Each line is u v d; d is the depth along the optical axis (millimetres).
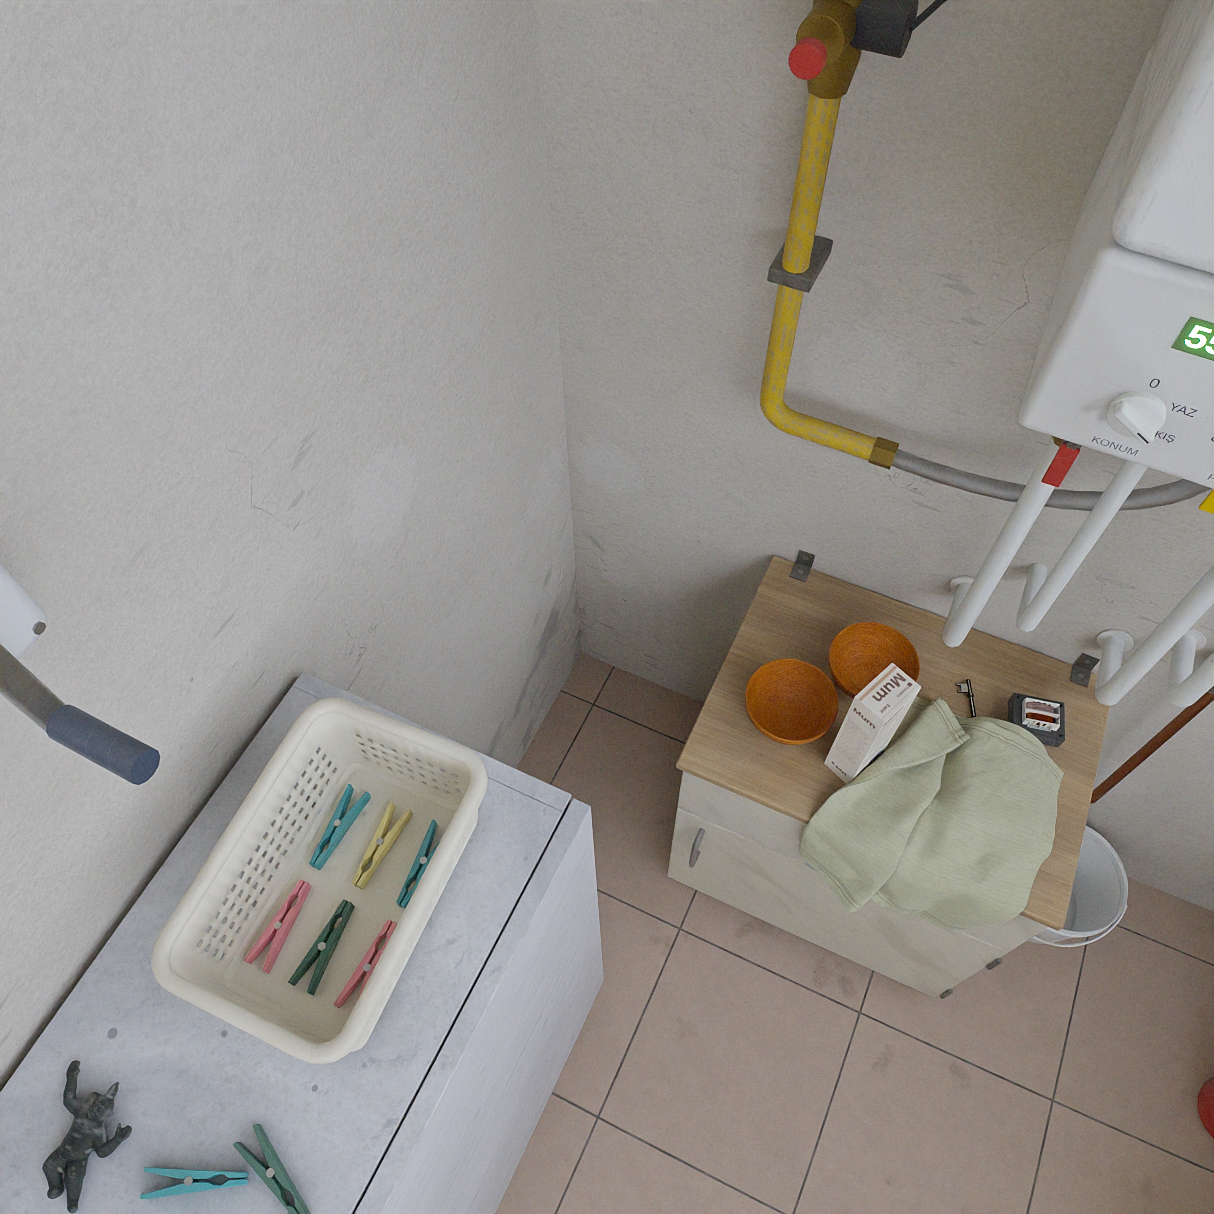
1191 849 1500
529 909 786
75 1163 667
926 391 1033
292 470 799
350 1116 699
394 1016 738
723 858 1425
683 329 1122
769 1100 1474
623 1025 1539
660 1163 1427
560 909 886
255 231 654
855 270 954
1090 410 610
